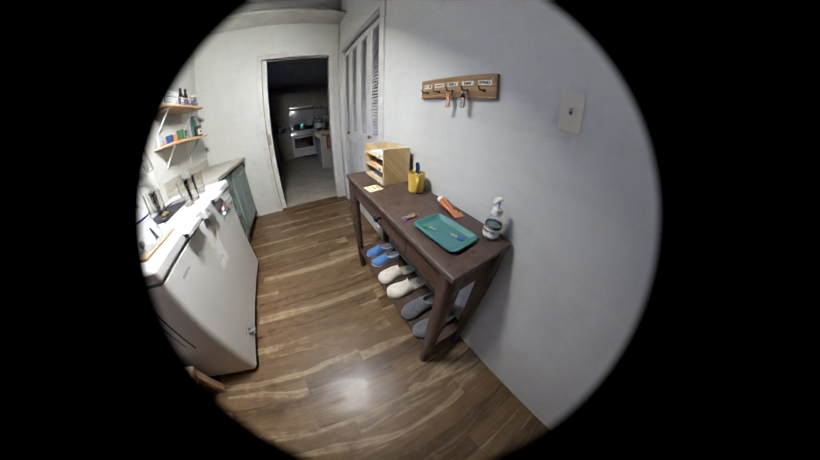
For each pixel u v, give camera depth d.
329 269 1.500
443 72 0.650
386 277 1.146
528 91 0.399
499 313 0.697
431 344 0.723
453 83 0.612
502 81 0.457
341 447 0.427
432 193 0.921
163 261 0.320
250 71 1.376
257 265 1.374
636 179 0.211
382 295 1.300
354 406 0.626
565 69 0.279
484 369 0.789
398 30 0.779
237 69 1.273
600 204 0.309
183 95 0.878
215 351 0.484
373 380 0.765
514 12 0.301
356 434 0.496
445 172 0.831
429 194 0.909
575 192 0.368
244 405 0.474
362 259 1.512
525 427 0.441
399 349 0.940
